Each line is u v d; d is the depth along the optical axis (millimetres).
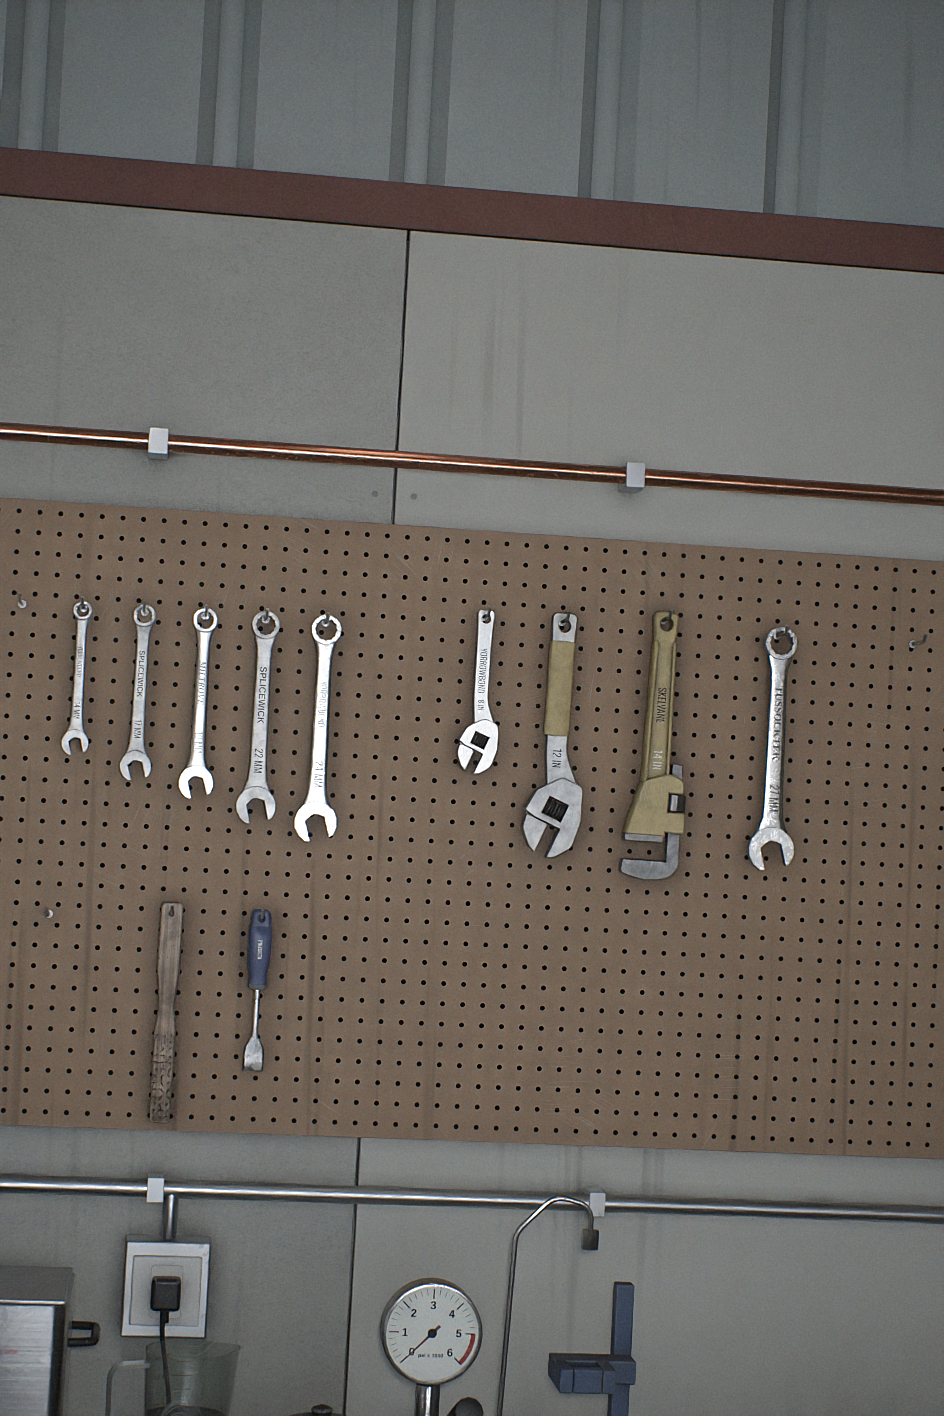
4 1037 2992
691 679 3115
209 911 3028
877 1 3275
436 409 3110
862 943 3131
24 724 3008
